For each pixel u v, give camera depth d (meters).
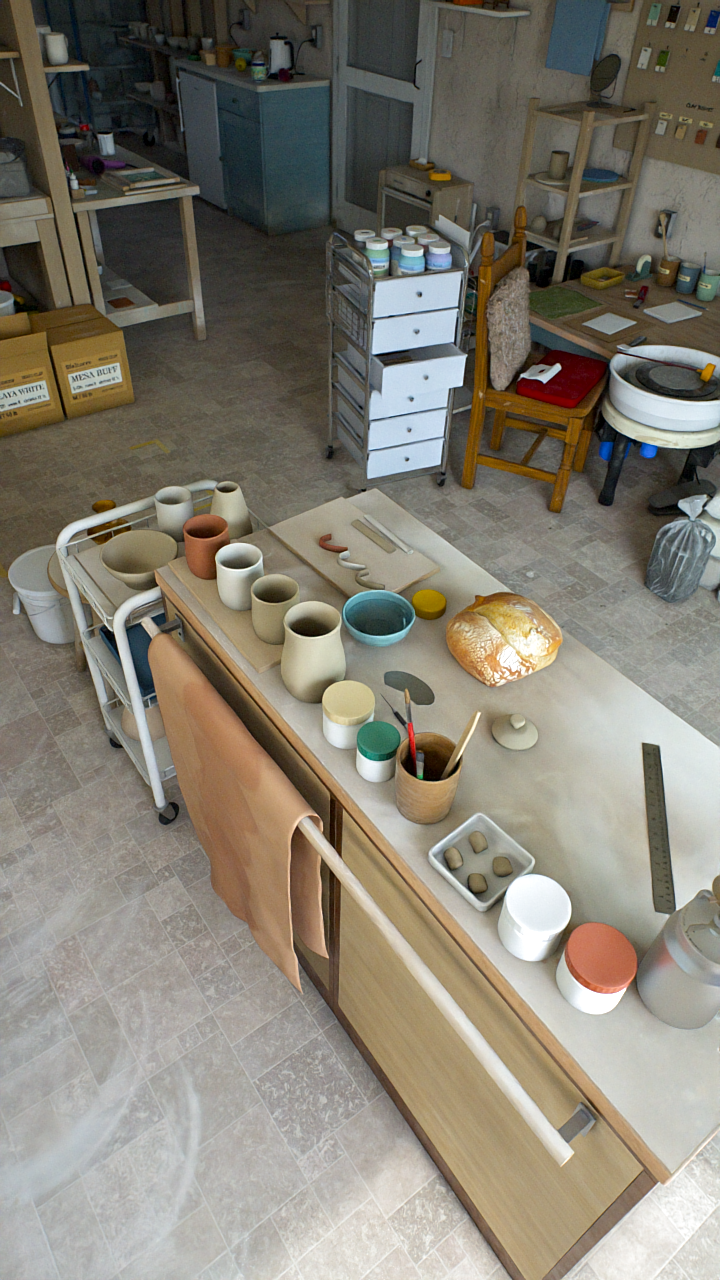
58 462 3.478
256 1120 1.638
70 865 2.051
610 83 3.718
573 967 0.938
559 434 3.487
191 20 6.348
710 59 3.463
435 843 1.142
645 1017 0.972
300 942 1.792
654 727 1.315
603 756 1.267
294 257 5.511
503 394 3.081
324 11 5.270
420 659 1.417
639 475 3.530
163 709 1.591
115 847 2.092
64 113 7.830
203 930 1.932
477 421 3.196
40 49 3.469
